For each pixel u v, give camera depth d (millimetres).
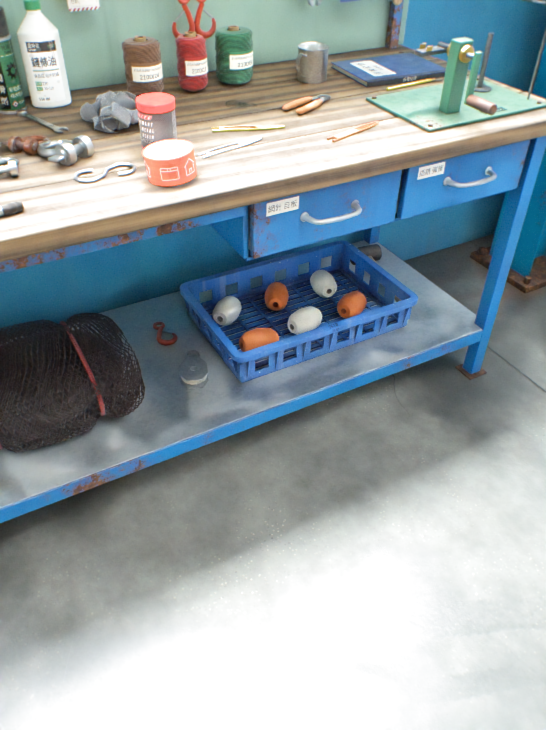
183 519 1612
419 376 2046
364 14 1868
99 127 1379
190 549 1545
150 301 2025
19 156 1286
